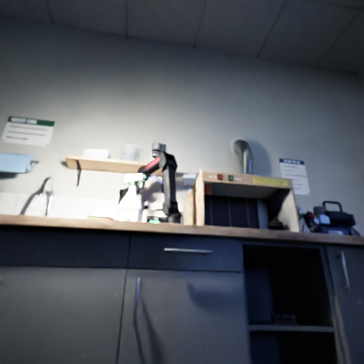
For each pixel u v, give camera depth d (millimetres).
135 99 2246
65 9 2314
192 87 2406
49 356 998
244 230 1277
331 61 2751
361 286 1308
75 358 1008
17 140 1925
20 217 1133
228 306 1168
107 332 1056
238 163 2164
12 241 1128
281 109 2481
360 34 2486
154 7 2281
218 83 2479
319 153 2347
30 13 2353
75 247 1159
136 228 1194
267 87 2565
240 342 1121
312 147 2361
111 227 1178
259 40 2544
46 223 1140
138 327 1080
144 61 2433
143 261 1182
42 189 1543
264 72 2640
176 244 1236
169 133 2168
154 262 1188
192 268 1205
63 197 1809
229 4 2251
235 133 2281
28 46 2278
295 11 2300
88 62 2319
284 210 1619
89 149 1832
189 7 2277
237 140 2238
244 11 2301
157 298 1133
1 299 1043
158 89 2331
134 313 1058
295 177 2201
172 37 2527
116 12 2325
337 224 1759
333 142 2424
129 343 1054
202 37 2523
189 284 1176
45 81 2167
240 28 2438
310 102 2580
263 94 2519
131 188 1382
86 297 1091
